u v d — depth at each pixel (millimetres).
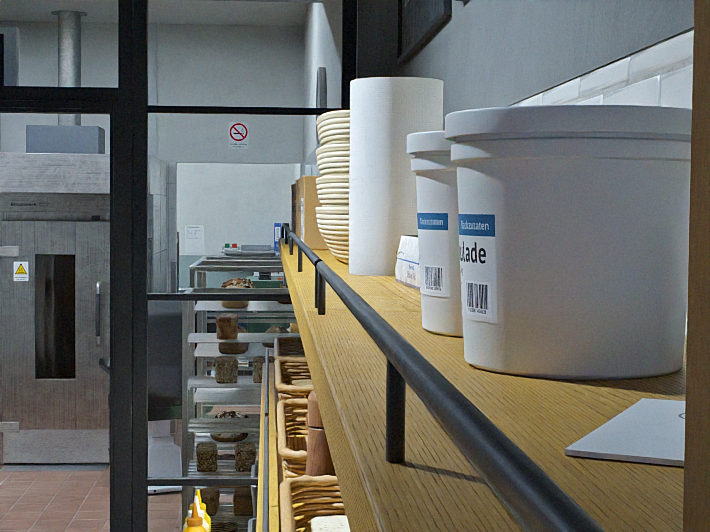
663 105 870
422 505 321
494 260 576
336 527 1473
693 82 180
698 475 177
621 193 553
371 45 3348
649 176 557
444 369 595
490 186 575
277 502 1698
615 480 353
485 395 513
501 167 568
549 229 558
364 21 3599
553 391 526
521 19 1359
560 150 550
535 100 1287
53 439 8650
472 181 586
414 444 405
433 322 759
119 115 3863
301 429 2161
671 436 412
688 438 181
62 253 8596
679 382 558
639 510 318
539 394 517
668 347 575
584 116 544
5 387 8612
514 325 571
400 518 308
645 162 555
